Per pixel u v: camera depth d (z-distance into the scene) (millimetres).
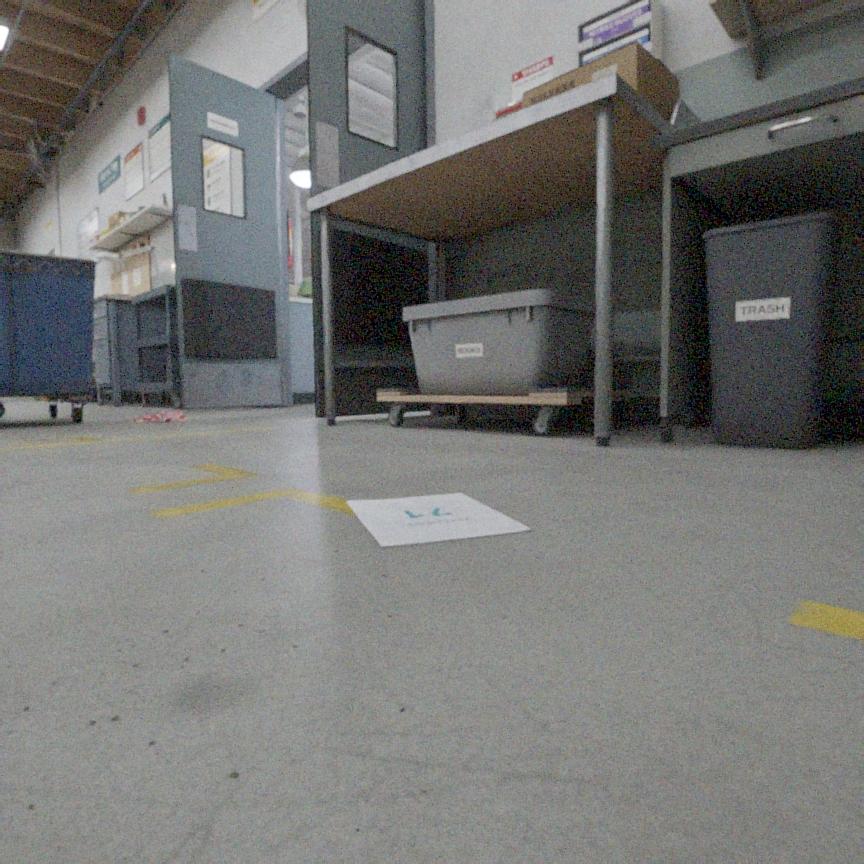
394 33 2435
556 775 220
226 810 202
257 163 3523
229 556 512
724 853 179
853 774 212
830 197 1439
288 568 478
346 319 2277
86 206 6479
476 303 1694
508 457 1161
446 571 466
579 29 1927
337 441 1525
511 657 318
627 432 1676
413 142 2554
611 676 294
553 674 298
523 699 275
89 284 2305
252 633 352
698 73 1749
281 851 184
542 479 896
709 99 1733
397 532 586
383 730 251
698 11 1730
